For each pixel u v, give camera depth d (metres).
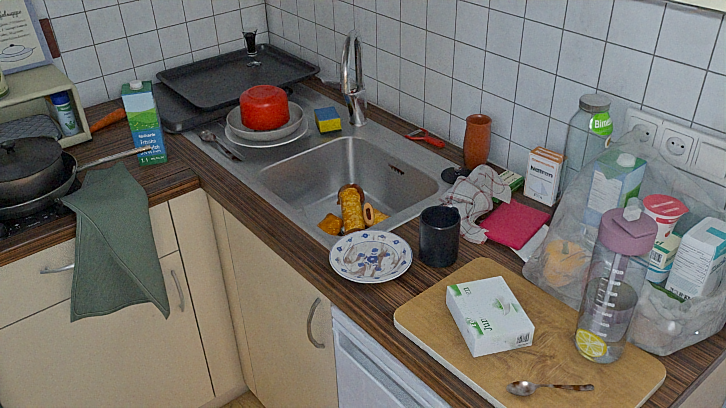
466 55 1.533
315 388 1.561
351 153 1.759
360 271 1.252
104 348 1.654
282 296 1.502
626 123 1.249
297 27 2.084
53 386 1.602
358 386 1.310
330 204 1.750
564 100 1.357
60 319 1.534
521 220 1.367
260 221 1.416
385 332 1.122
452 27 1.535
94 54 1.896
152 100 1.552
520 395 0.967
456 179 1.520
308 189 1.725
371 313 1.162
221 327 1.895
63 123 1.723
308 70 2.048
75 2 1.801
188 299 1.766
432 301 1.157
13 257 1.373
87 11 1.833
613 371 1.011
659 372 1.006
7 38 1.695
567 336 1.076
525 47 1.385
